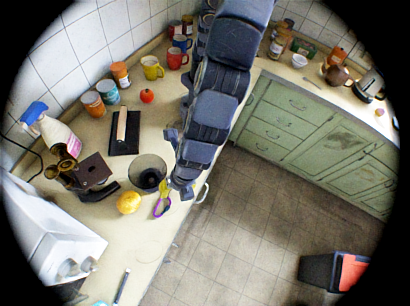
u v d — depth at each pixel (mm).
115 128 675
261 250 1363
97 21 559
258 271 1289
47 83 512
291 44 1118
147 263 490
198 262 1279
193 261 1278
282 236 1430
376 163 1061
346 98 958
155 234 528
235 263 1301
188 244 1329
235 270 1279
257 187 1605
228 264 1293
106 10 563
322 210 1572
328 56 1089
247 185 1603
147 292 1148
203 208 1465
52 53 474
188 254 1296
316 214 1548
